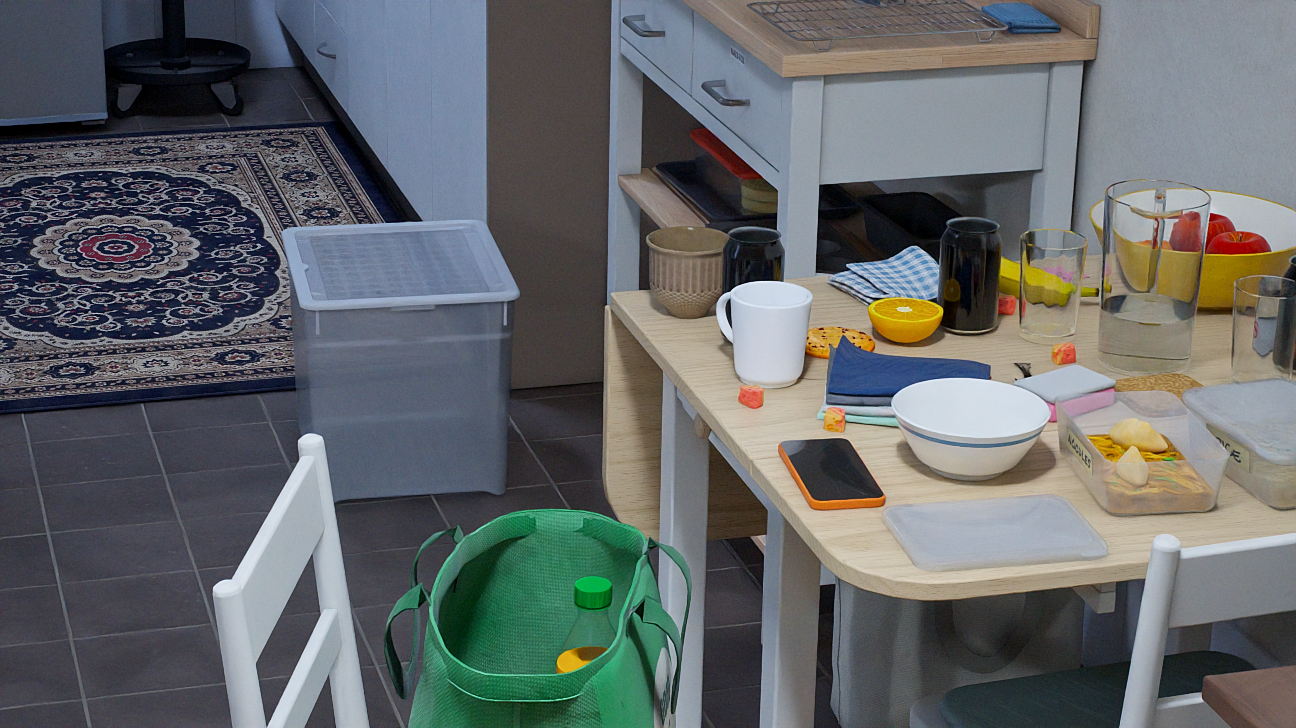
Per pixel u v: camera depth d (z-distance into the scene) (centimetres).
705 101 395.3
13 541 418.8
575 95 466.8
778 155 365.9
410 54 523.7
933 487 254.5
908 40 363.3
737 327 276.1
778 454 261.2
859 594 353.3
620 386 309.5
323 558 251.0
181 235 559.5
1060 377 274.3
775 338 274.4
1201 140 340.9
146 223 566.6
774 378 276.4
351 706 256.1
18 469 445.2
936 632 352.4
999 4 376.9
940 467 254.8
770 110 367.6
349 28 585.1
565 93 466.2
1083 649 385.3
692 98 402.3
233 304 520.5
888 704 354.9
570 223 474.8
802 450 259.7
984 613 353.1
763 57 361.7
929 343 291.0
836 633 363.4
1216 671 282.2
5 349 495.0
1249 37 327.1
